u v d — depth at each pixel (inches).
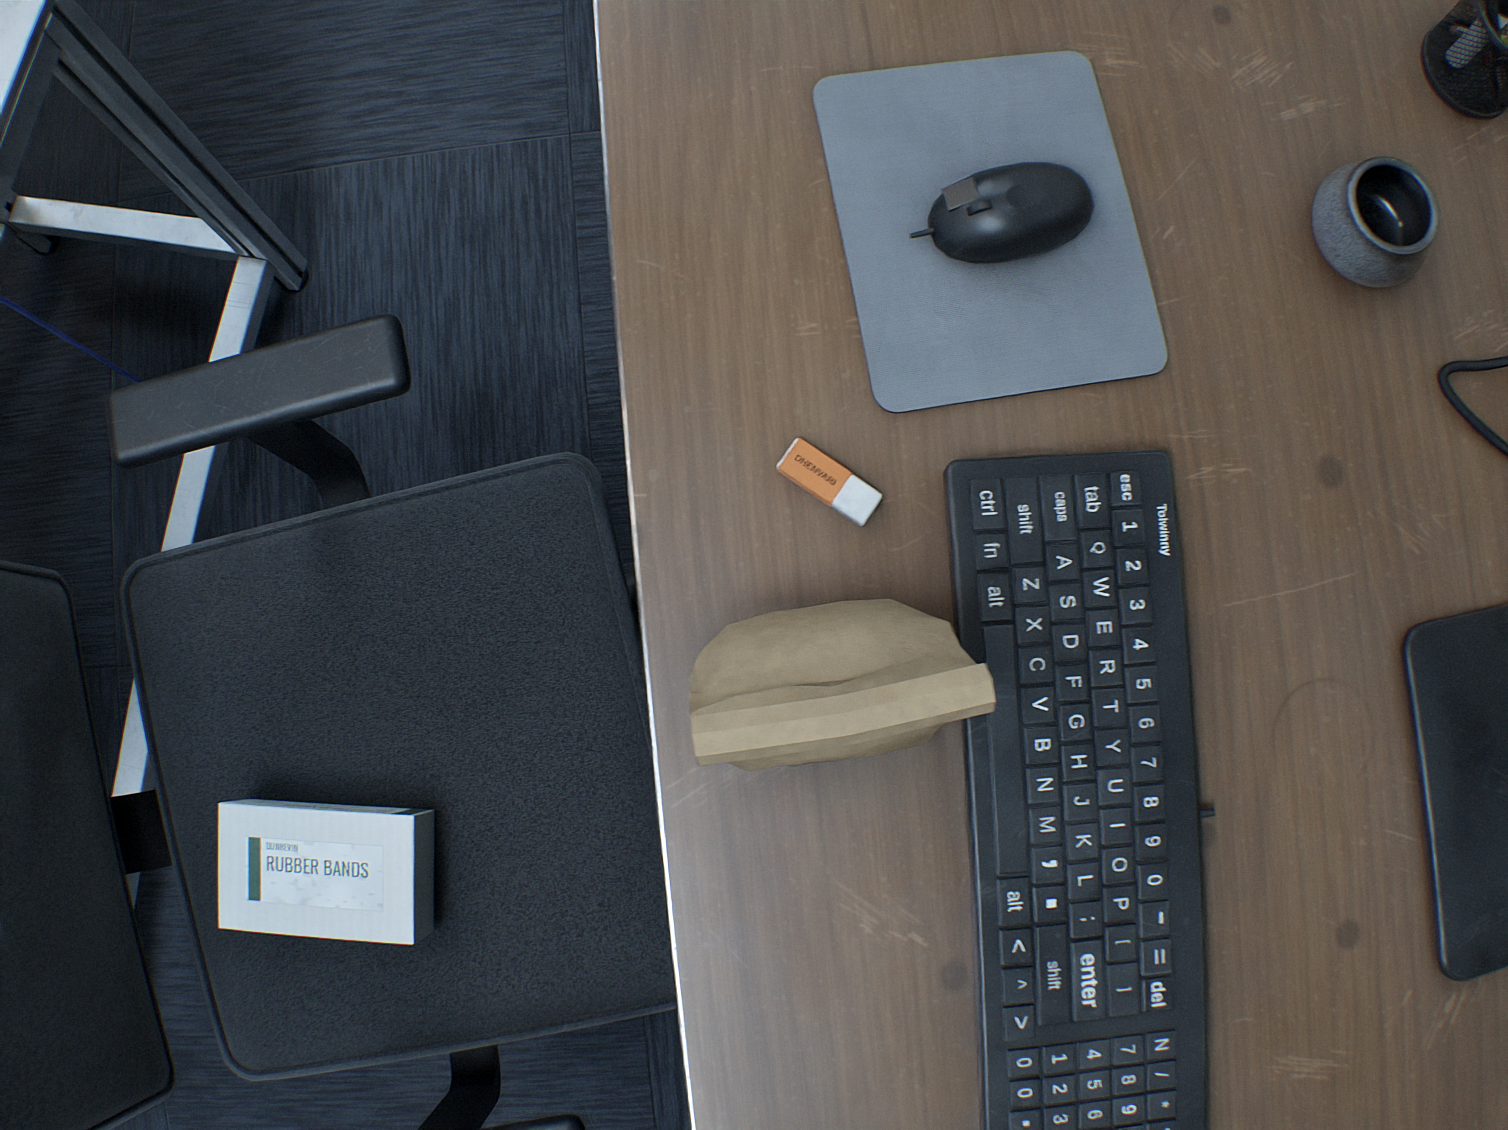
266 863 38.67
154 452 35.19
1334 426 32.31
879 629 26.13
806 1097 30.13
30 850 32.90
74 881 34.71
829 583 31.79
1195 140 33.36
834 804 31.09
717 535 31.95
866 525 31.98
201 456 56.38
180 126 46.15
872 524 31.98
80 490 61.73
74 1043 31.70
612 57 33.66
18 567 36.36
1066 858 30.05
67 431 62.14
